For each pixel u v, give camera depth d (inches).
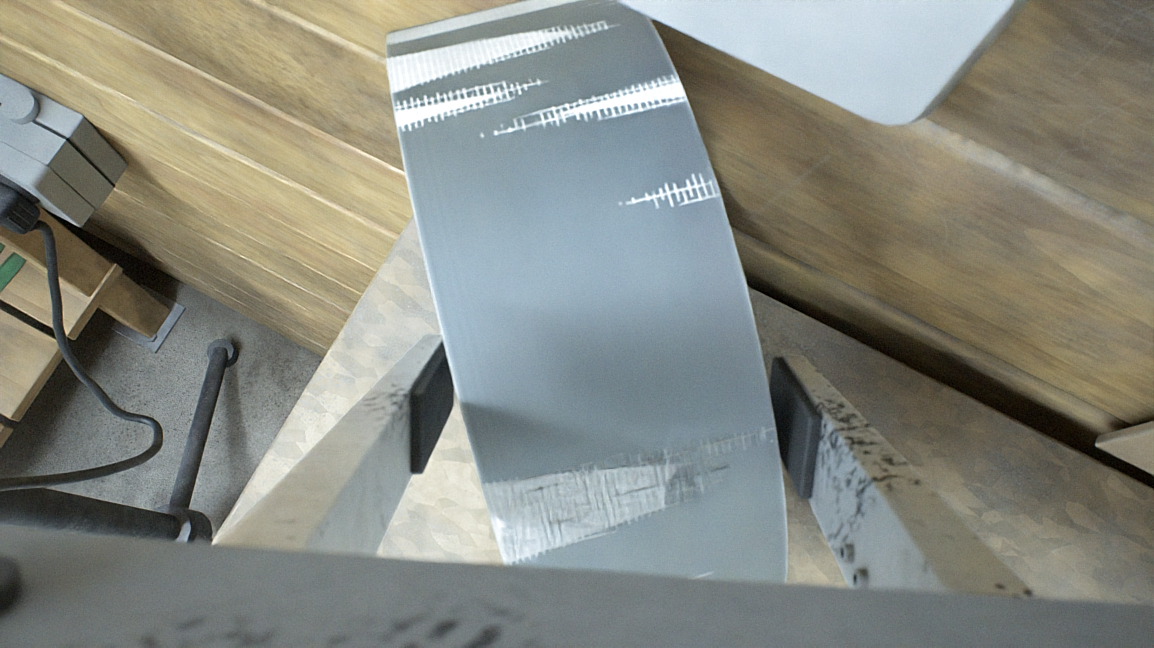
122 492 43.29
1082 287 9.08
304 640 2.05
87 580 2.23
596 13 6.64
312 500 3.97
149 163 25.01
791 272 11.97
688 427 5.72
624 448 5.72
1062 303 9.51
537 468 5.69
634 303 5.62
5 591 2.07
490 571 2.37
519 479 5.70
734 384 5.69
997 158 8.15
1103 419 11.43
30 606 2.11
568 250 5.65
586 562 6.01
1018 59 6.85
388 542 10.76
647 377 5.64
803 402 5.73
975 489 11.19
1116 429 11.45
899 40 3.98
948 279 10.21
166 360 45.16
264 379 45.08
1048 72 6.82
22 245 33.11
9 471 43.36
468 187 5.78
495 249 5.65
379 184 17.00
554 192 5.74
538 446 5.66
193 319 45.79
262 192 21.62
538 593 2.28
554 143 5.87
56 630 2.03
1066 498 11.20
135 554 2.36
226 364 44.09
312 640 2.05
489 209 5.72
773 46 4.42
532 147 5.87
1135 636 2.21
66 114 23.43
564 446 5.67
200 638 2.03
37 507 25.86
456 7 10.13
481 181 5.79
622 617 2.20
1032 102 7.18
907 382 11.54
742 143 9.79
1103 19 6.16
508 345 5.59
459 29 6.86
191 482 39.01
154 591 2.20
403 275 11.69
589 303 5.61
